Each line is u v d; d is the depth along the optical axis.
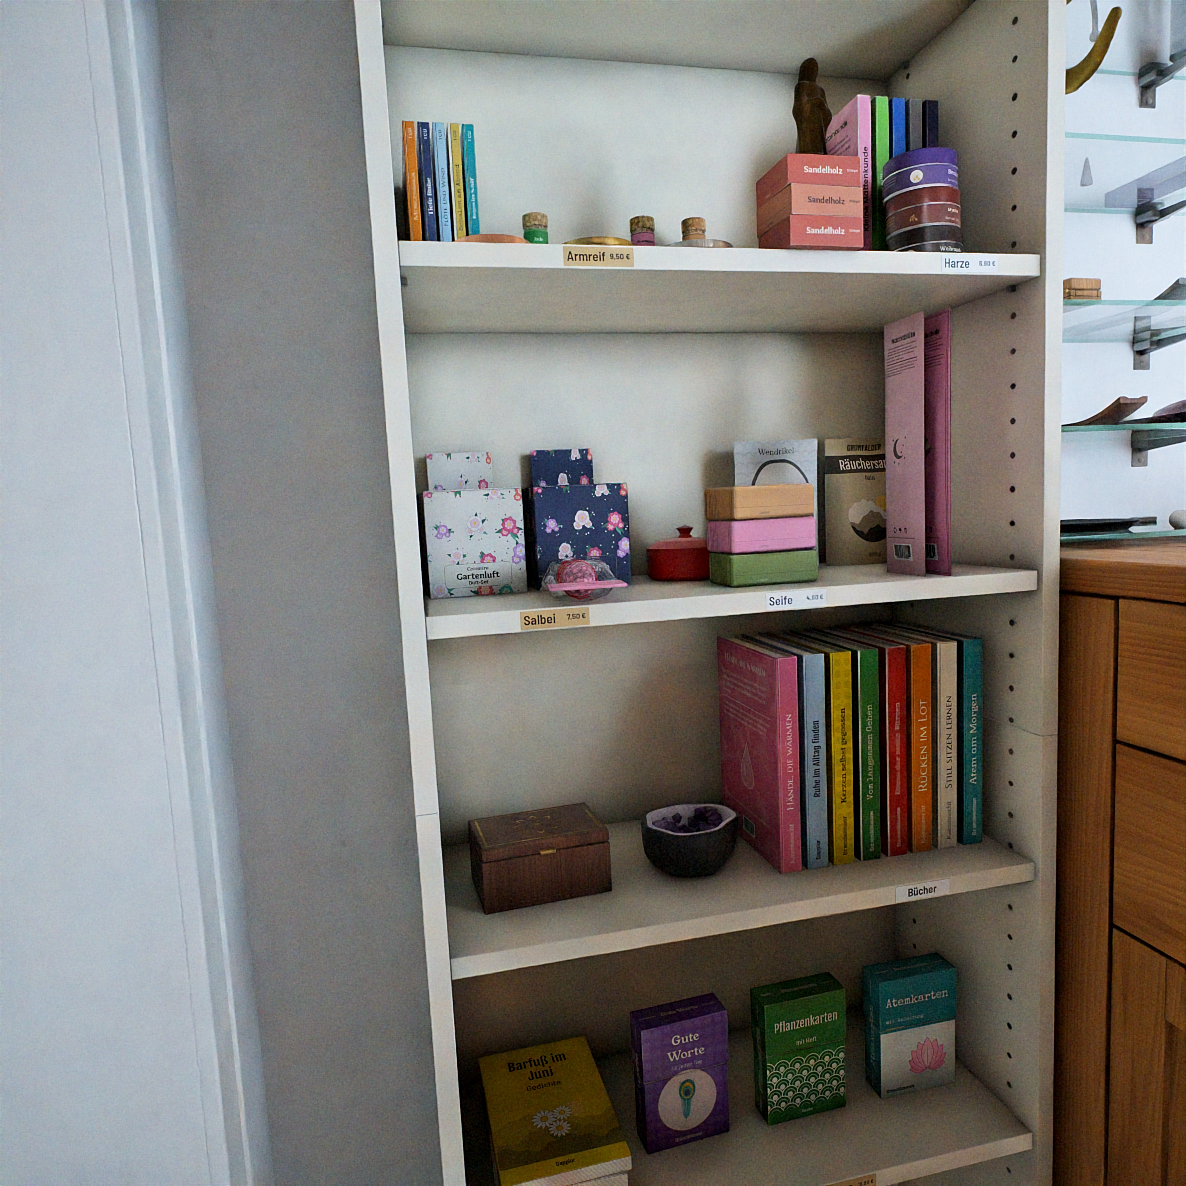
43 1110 0.642
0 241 0.581
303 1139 0.922
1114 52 1.021
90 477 0.607
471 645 0.893
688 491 0.931
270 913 0.890
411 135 0.695
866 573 0.818
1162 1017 0.705
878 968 0.893
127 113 0.615
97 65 0.584
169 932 0.650
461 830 0.910
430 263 0.620
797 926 1.016
